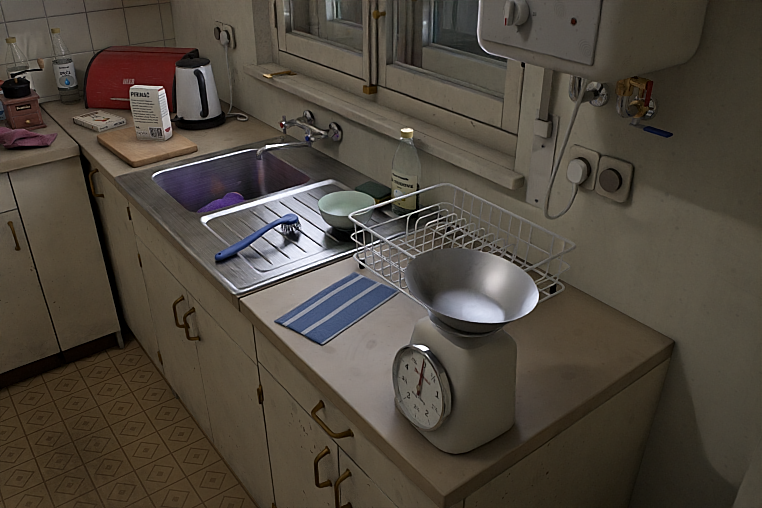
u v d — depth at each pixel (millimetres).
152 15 2734
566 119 1312
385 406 1104
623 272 1314
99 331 2536
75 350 2564
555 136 1342
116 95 2489
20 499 1997
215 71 2597
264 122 2373
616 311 1343
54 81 2604
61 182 2226
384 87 1864
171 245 1763
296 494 1562
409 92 1774
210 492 2031
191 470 2107
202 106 2225
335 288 1412
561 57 953
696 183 1131
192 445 2201
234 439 1853
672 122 1132
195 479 2075
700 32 1008
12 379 2450
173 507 1980
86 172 2368
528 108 1382
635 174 1224
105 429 2262
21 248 2230
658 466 1392
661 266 1239
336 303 1364
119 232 2225
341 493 1329
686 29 975
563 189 1374
